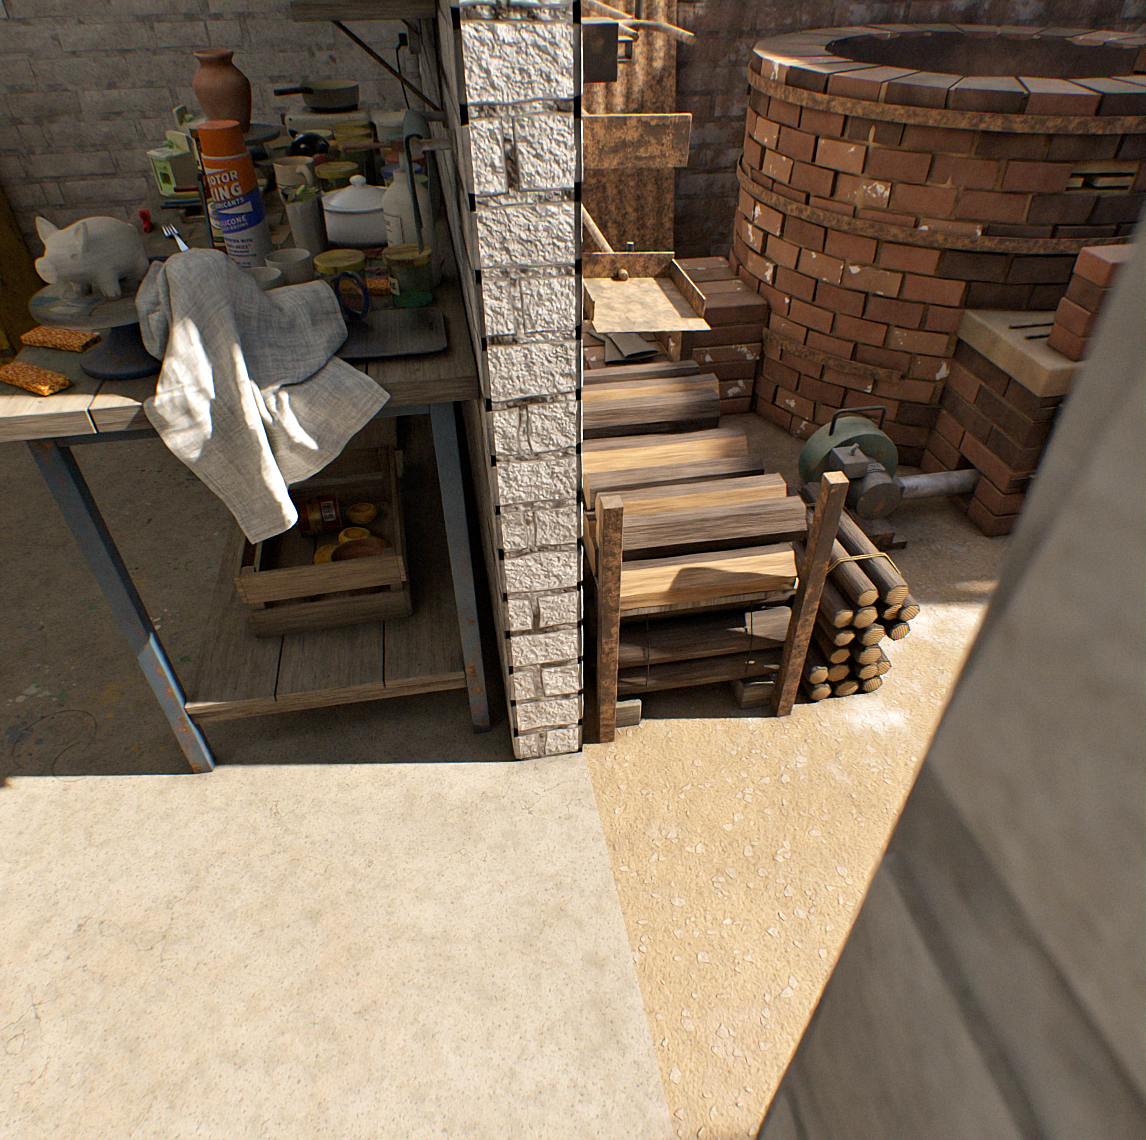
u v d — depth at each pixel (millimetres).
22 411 1113
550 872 1505
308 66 2811
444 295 1432
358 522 1973
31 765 1705
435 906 1456
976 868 97
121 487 2523
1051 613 75
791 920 1429
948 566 2186
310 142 2017
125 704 1833
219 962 1382
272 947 1401
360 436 2298
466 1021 1305
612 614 1496
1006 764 84
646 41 2887
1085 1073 82
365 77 2863
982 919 97
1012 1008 94
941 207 2108
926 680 1866
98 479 2559
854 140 2156
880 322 2357
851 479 2115
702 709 1806
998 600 87
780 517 1565
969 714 91
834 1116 141
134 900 1470
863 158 2138
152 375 1196
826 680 1849
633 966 1370
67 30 2637
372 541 1780
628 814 1599
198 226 1756
